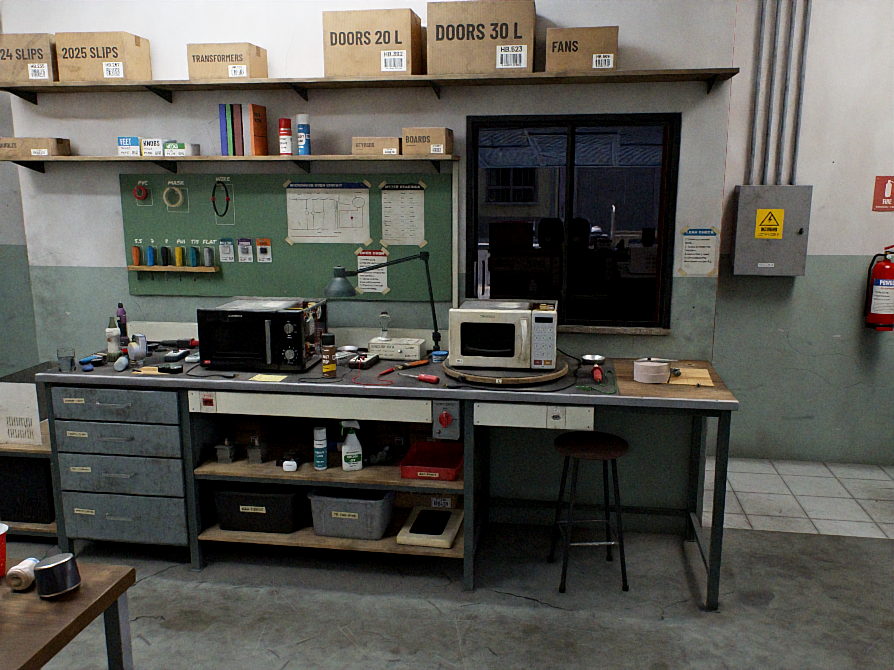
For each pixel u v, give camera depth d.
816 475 4.830
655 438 3.954
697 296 3.787
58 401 3.592
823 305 4.870
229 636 3.145
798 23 4.588
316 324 3.787
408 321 4.033
